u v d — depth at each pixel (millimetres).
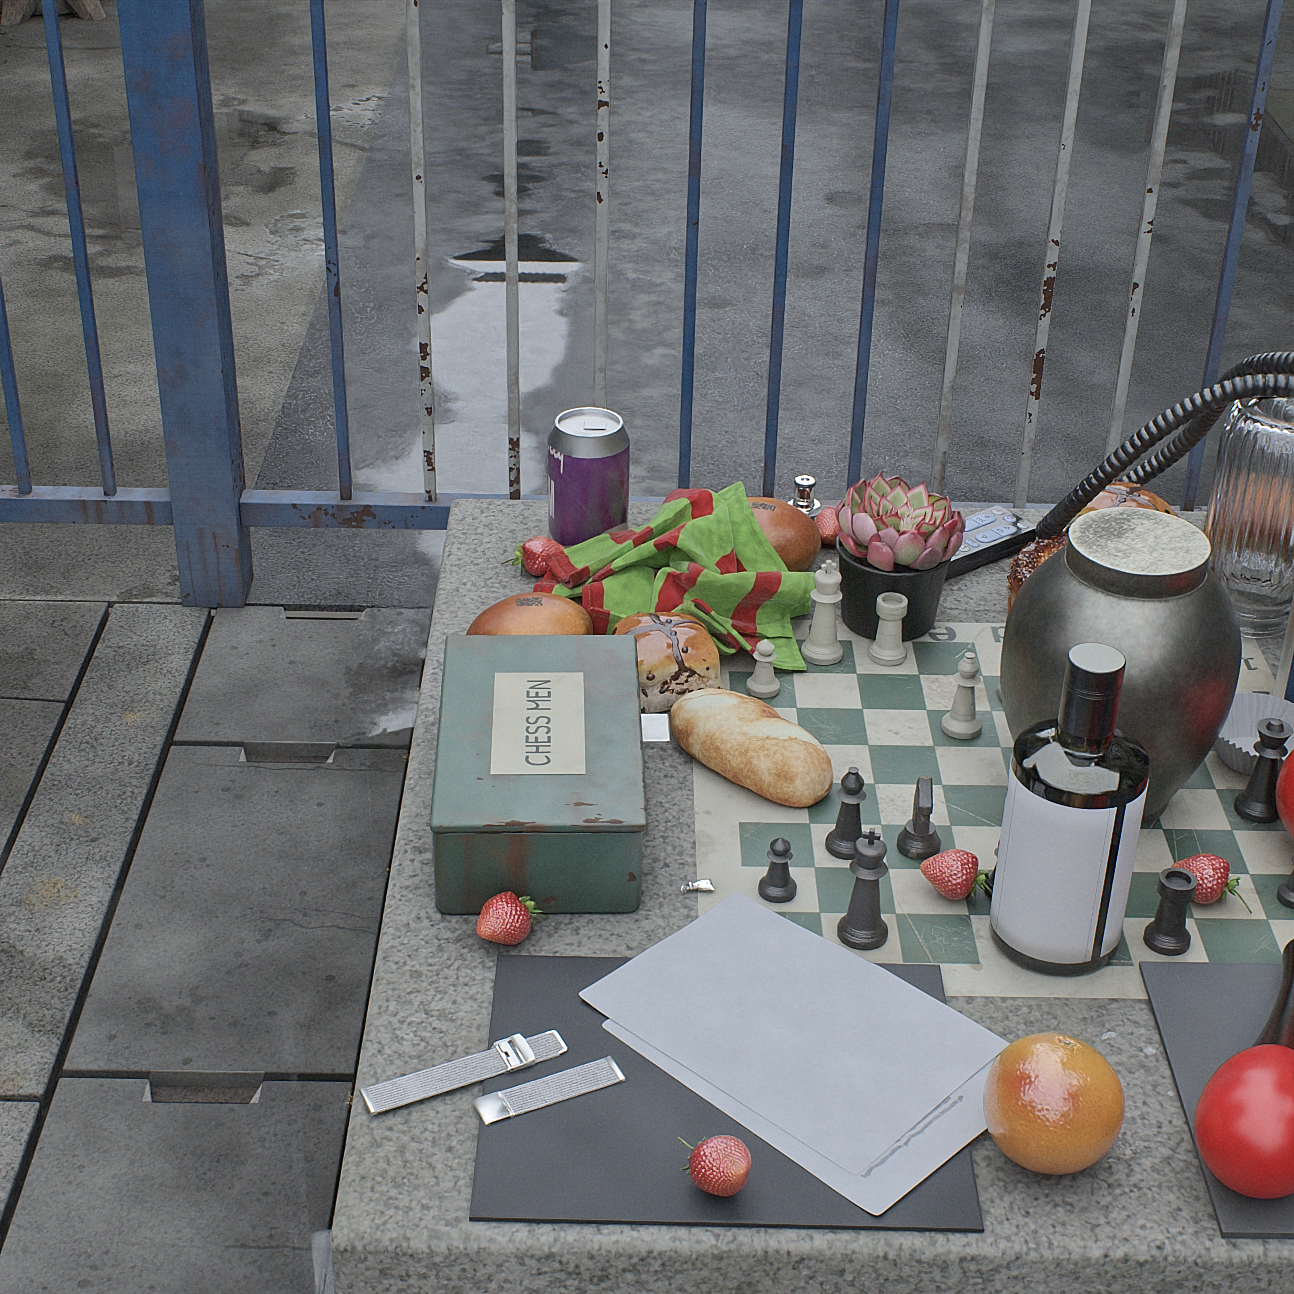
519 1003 1258
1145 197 2774
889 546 1573
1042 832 1243
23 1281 1992
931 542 1574
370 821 2622
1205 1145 1117
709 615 1567
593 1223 1115
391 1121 1177
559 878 1318
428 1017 1251
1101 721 1221
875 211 2782
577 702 1409
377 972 1287
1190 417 1589
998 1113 1127
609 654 1462
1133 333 2873
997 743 1509
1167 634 1329
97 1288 1987
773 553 1662
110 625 3007
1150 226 2794
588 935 1319
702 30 2658
